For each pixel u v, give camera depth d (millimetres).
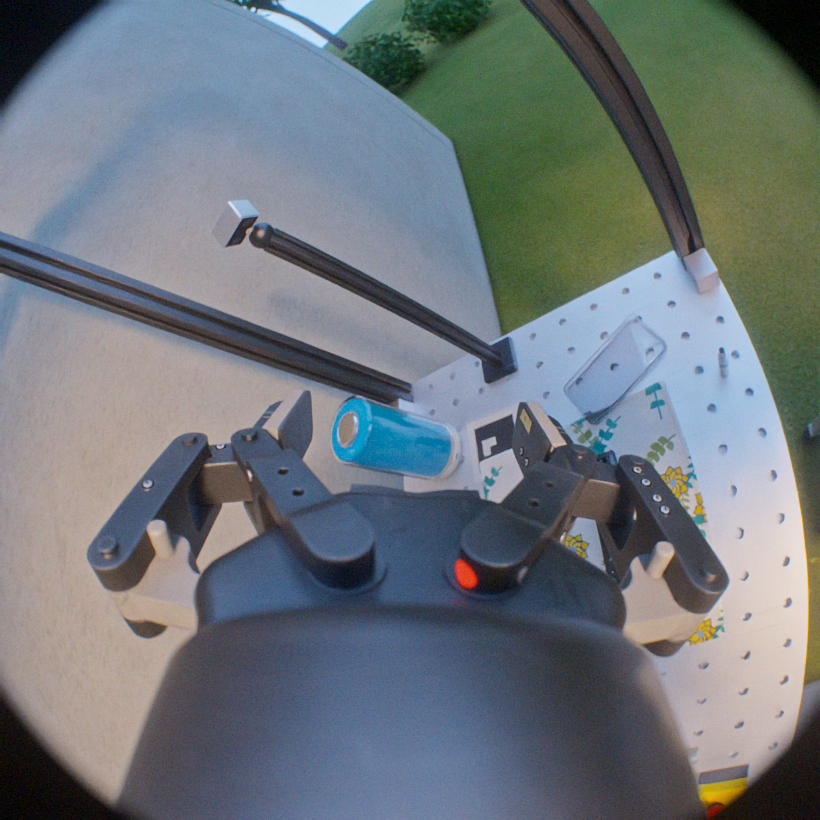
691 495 353
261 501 87
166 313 432
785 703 161
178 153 766
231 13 1137
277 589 59
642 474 97
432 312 498
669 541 70
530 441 133
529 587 63
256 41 1205
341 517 67
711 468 344
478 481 585
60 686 269
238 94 1005
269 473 82
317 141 1249
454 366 684
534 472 89
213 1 1050
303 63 1428
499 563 58
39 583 328
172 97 776
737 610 266
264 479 79
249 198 919
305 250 375
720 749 191
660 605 62
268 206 964
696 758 212
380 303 450
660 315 432
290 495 75
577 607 57
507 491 541
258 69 1140
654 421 411
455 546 73
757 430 309
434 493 91
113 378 549
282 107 1167
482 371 635
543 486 83
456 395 664
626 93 213
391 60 3166
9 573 289
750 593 262
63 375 470
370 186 1393
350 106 1570
